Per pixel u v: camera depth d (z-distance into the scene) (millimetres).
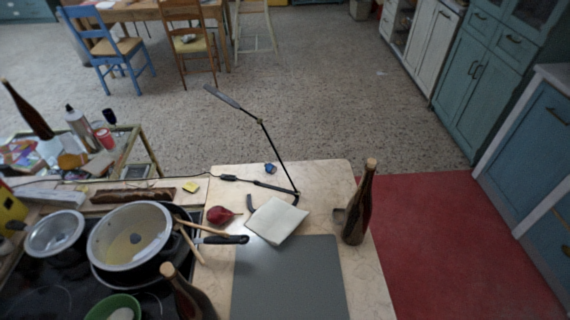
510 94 1856
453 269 1745
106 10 2866
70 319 822
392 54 3709
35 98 3171
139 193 1053
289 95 3101
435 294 1647
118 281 873
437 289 1665
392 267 1762
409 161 2380
